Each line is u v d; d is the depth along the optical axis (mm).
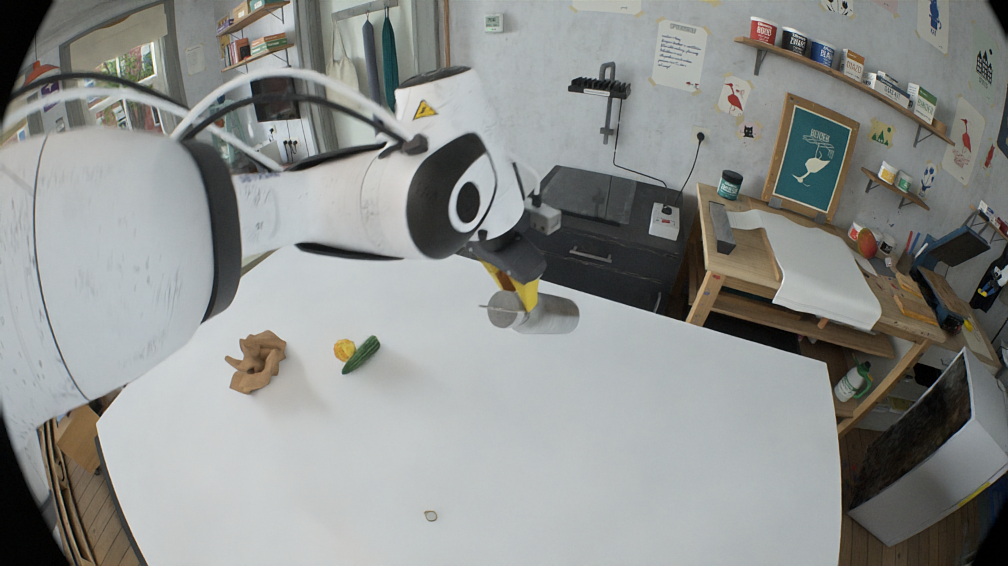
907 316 722
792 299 877
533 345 821
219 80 2266
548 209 433
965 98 444
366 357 746
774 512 442
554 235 1259
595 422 656
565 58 1373
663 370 754
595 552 444
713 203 1199
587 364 775
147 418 495
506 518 500
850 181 1086
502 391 717
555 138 1629
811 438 553
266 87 2023
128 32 987
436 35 1477
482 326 866
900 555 470
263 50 1670
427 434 628
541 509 514
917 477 509
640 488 536
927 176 804
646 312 908
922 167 806
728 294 1234
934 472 434
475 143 263
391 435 618
